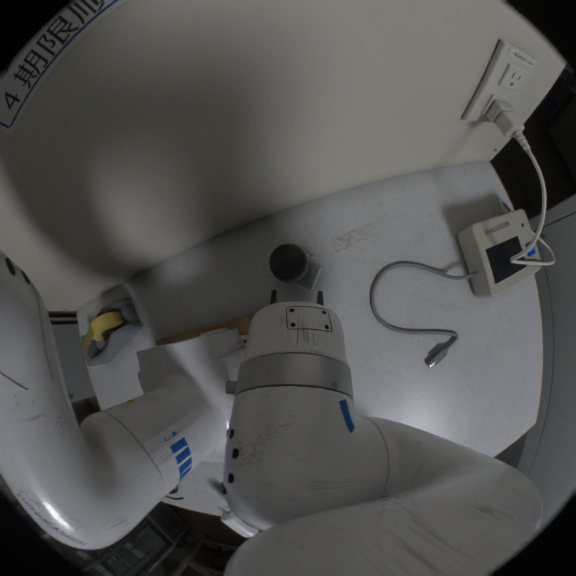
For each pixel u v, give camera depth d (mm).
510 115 86
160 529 770
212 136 131
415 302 249
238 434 98
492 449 190
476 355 224
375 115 143
